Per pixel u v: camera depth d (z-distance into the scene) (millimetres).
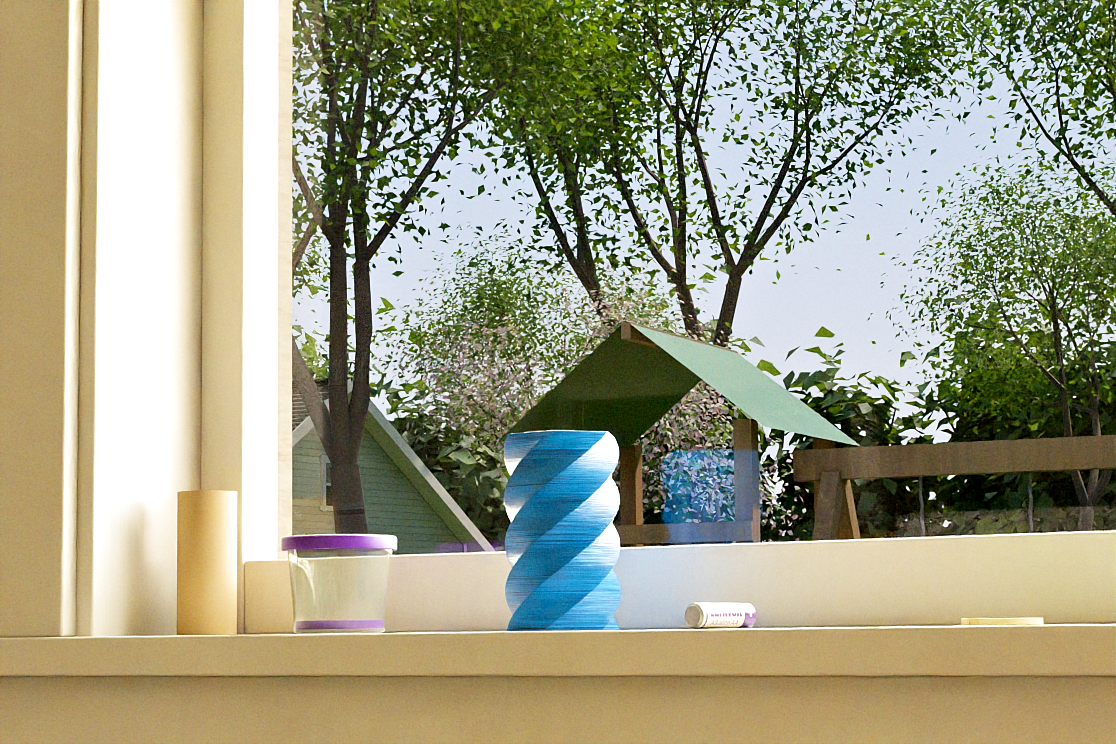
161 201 1668
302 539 1490
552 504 1390
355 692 1437
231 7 1707
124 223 1634
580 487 1392
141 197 1651
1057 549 1333
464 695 1394
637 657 1313
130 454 1622
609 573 1395
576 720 1350
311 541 1486
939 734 1229
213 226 1697
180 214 1685
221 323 1684
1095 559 1321
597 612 1389
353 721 1436
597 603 1390
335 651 1427
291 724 1462
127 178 1639
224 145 1698
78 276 1610
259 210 1698
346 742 1438
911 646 1224
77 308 1607
